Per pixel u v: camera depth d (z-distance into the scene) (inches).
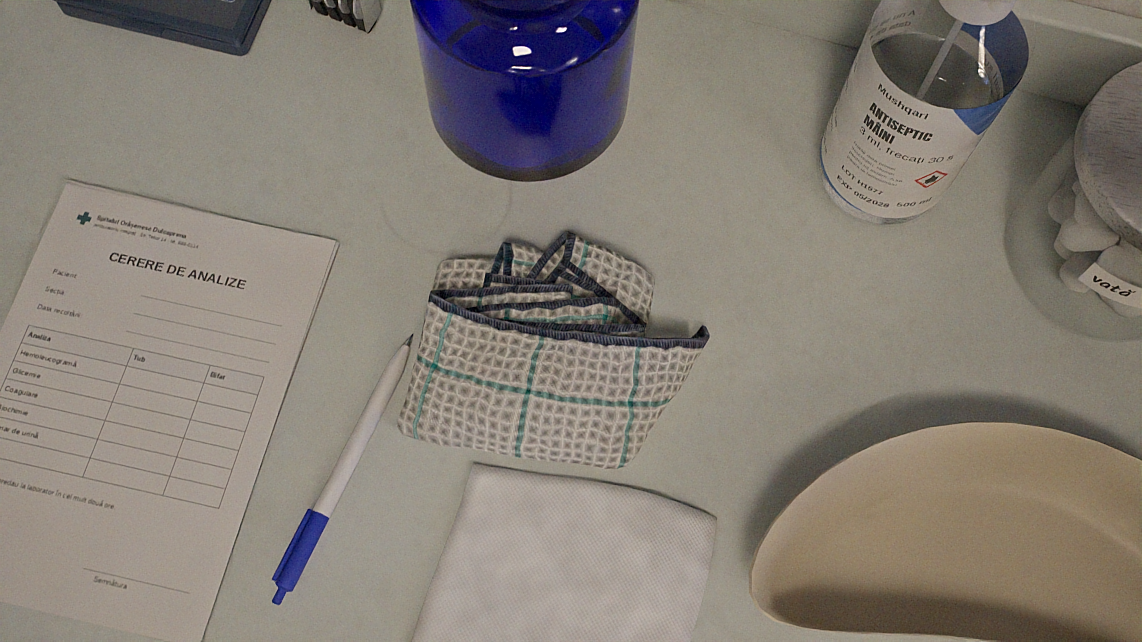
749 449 21.81
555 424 20.71
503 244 22.50
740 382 22.32
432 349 21.32
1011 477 21.32
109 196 23.48
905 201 22.39
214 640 20.31
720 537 21.16
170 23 24.50
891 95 19.77
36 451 21.41
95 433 21.56
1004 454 20.91
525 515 21.14
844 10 24.28
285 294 22.71
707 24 25.54
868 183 22.18
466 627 20.33
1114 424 22.12
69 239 23.09
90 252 22.99
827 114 24.69
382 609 20.56
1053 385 22.40
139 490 21.16
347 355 22.40
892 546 21.03
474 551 20.86
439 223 23.53
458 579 20.64
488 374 20.89
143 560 20.67
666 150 24.28
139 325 22.41
